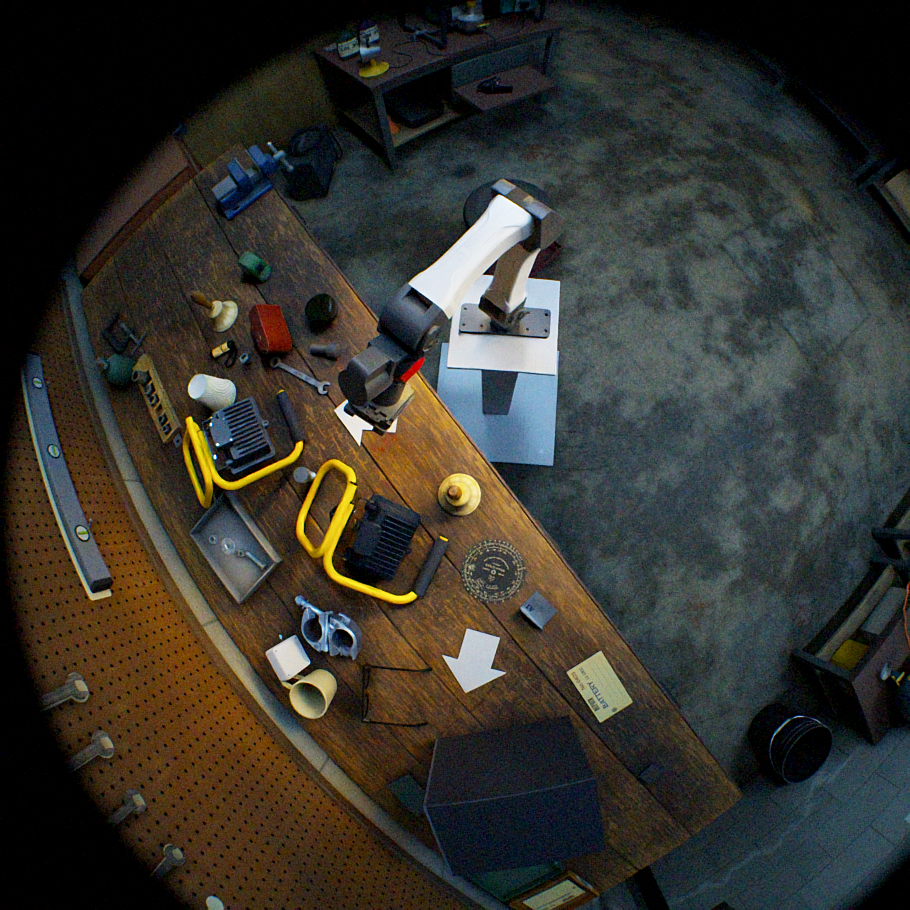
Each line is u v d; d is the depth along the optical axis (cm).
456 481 87.8
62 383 63.1
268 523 88.2
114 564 61.3
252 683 84.5
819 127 196.5
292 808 64.8
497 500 91.8
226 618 87.5
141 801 36.5
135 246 82.6
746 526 190.0
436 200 177.9
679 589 187.8
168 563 81.1
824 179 195.4
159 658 60.3
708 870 154.5
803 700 194.5
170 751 48.8
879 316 197.5
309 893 50.1
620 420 185.1
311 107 147.8
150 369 82.5
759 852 144.8
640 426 185.7
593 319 183.9
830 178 195.9
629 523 185.8
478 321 96.0
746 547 190.1
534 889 91.6
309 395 88.6
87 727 35.8
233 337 86.8
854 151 199.2
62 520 50.4
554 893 92.5
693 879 154.8
